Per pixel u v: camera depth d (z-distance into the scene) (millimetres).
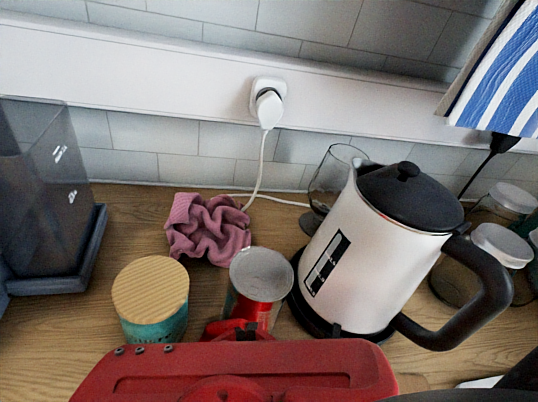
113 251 429
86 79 375
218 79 398
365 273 308
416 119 488
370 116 471
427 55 465
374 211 279
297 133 531
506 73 308
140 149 509
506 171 683
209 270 434
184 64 379
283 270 328
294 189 627
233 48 409
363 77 425
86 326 342
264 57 402
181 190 564
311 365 175
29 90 375
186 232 452
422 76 489
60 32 337
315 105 445
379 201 276
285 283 314
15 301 349
